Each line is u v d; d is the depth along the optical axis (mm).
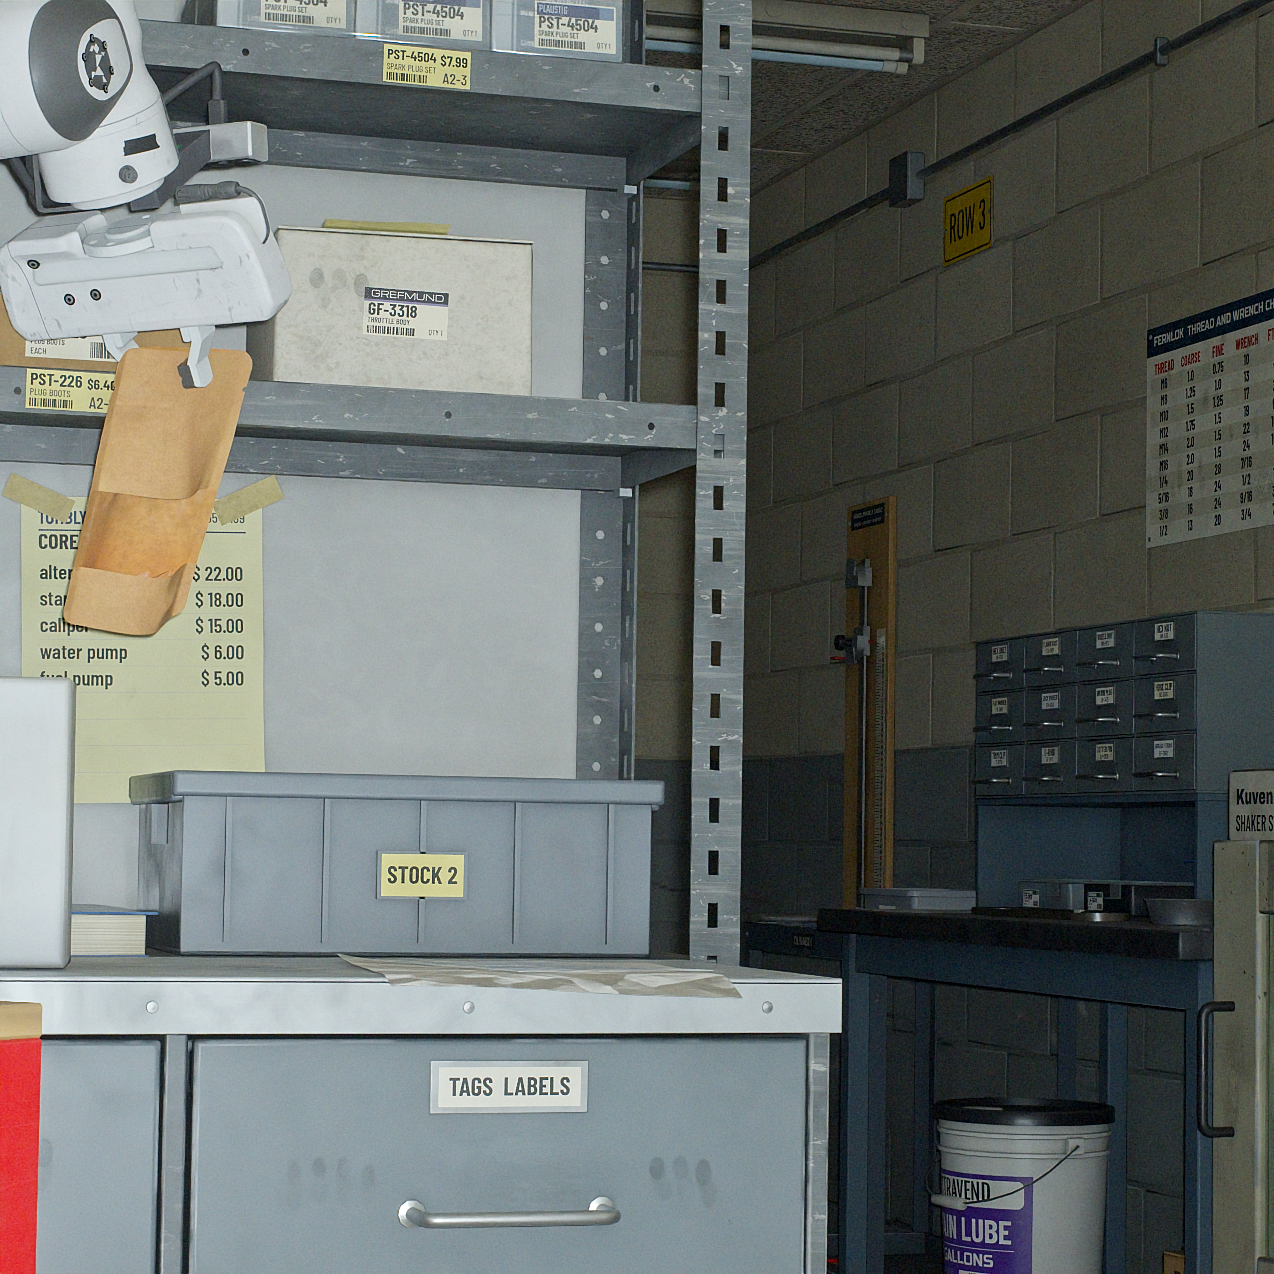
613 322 2637
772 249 7752
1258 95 5455
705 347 2340
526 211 2623
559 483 2613
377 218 2586
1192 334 5652
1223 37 5588
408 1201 1931
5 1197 1444
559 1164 1962
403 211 2592
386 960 2157
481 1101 1948
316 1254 1914
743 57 2362
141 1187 1886
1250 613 4973
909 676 6879
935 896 5898
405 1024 1926
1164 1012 5677
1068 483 6139
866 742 7055
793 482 7624
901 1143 6835
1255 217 5452
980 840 5732
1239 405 5474
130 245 2070
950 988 6607
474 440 2537
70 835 1962
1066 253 6183
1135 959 4557
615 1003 1966
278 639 2542
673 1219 1982
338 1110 1923
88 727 2492
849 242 7319
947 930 5088
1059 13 6200
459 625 2586
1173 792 5003
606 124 2526
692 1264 1984
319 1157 1918
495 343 2330
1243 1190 4045
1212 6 5630
